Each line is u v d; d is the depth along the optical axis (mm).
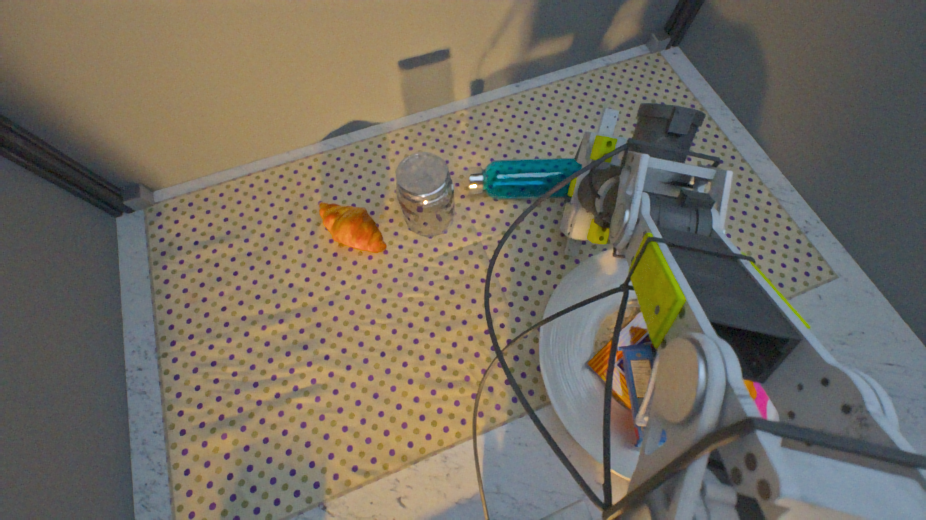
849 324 544
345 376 511
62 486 388
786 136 612
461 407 498
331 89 572
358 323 538
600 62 729
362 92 598
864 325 543
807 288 563
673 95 699
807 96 564
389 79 595
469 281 562
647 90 703
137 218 597
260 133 594
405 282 561
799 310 551
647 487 181
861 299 558
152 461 473
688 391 169
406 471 471
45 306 437
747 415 144
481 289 558
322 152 646
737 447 145
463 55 608
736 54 642
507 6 559
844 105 525
